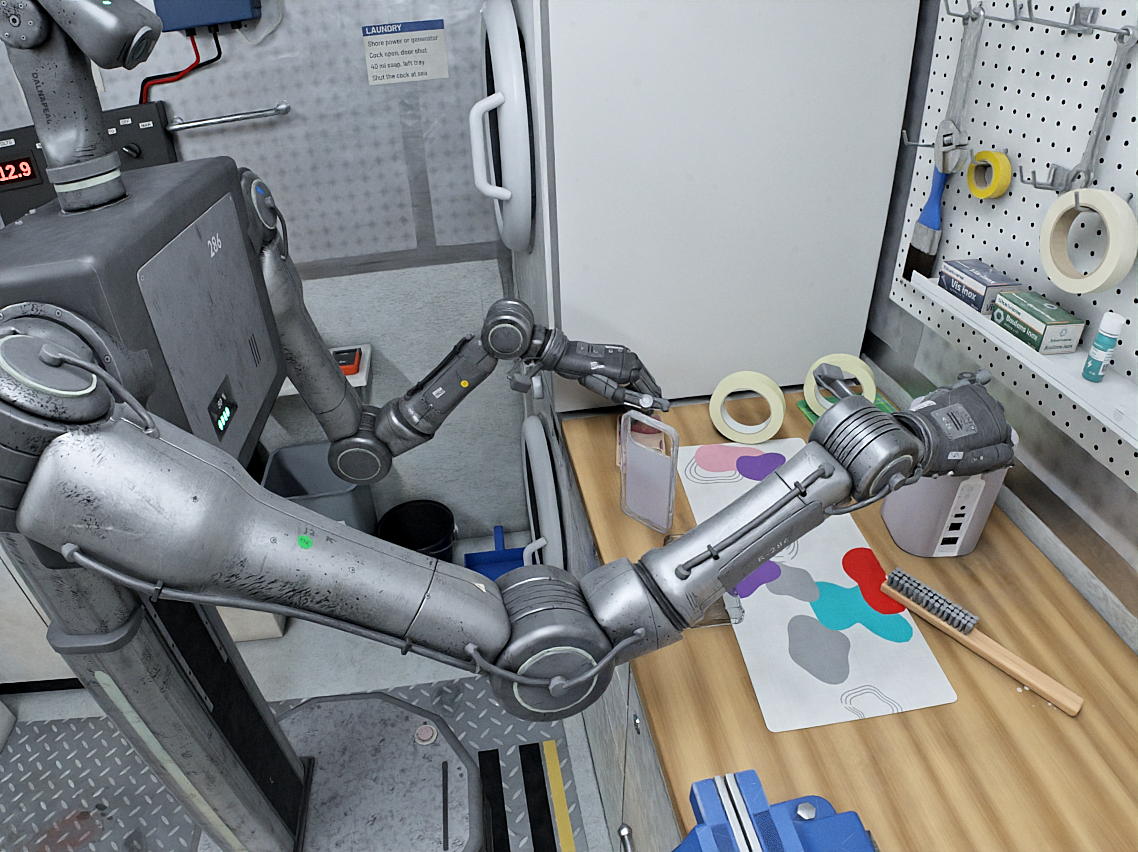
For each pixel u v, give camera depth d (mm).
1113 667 680
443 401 1039
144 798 1462
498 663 516
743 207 1009
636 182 962
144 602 776
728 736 657
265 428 1870
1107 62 607
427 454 2015
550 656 518
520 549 2107
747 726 665
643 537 905
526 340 967
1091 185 662
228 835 1004
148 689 783
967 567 828
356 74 1409
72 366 399
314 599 459
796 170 988
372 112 1462
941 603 742
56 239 469
